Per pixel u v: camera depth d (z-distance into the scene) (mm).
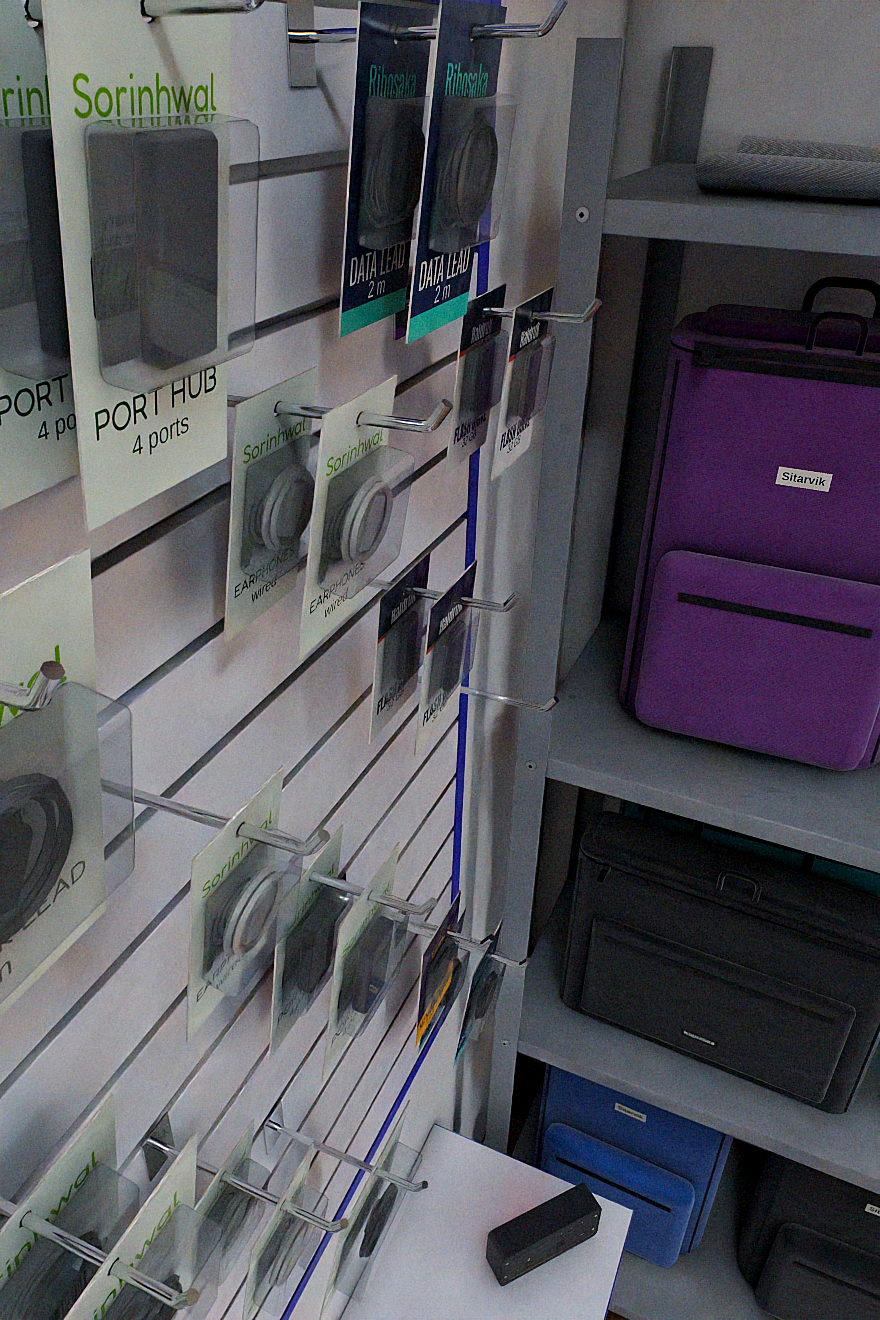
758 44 1011
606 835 1254
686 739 1132
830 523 958
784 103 1026
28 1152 499
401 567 770
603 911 1277
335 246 567
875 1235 1420
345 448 439
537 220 932
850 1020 1159
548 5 832
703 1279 1618
